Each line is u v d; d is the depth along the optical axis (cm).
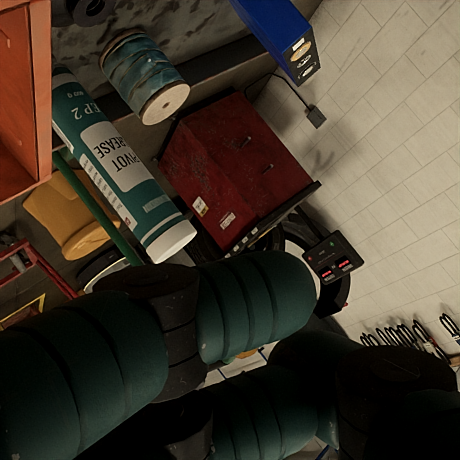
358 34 302.1
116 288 11.3
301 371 14.7
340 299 371.9
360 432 12.5
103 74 60.4
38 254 284.3
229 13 68.8
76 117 50.9
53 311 10.1
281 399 13.4
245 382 13.9
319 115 350.7
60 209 256.7
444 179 309.9
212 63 74.1
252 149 311.9
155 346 10.2
